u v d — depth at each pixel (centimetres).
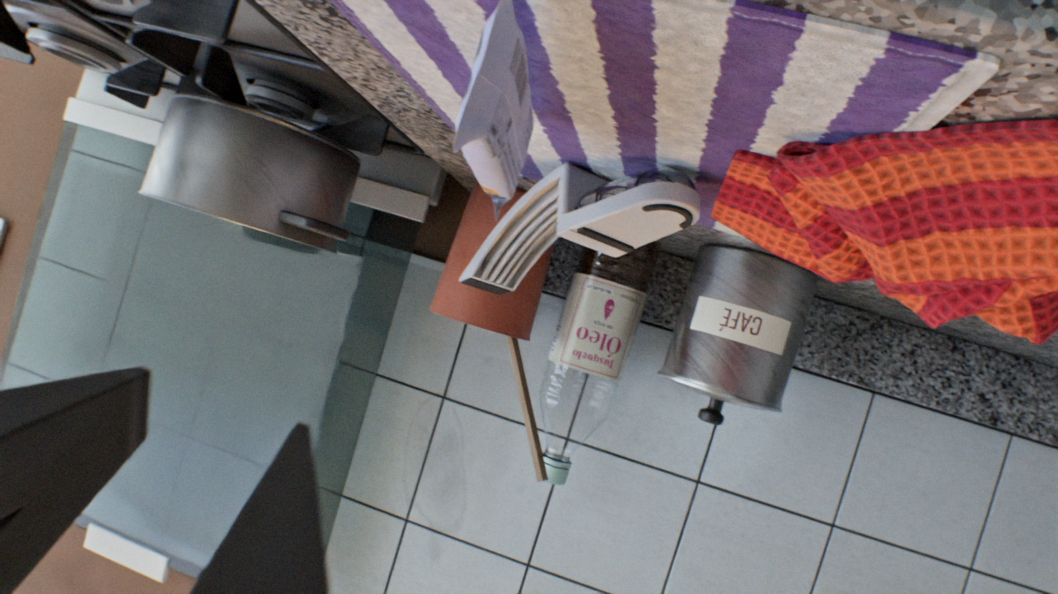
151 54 46.1
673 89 27.3
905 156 25.5
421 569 78.6
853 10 18.2
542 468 61.8
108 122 80.0
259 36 47.3
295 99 60.7
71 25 60.8
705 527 74.1
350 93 56.5
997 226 25.4
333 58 38.5
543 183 46.6
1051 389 68.1
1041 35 16.7
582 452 76.6
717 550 73.7
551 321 77.8
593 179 45.6
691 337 59.3
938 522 70.4
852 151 26.0
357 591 79.6
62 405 6.3
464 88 36.1
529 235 51.8
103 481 7.3
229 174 54.1
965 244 26.7
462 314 62.6
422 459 79.3
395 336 80.5
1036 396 68.3
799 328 58.7
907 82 20.7
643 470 75.4
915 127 23.6
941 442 70.8
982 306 28.5
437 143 53.9
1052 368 68.2
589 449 76.5
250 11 42.2
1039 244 24.3
